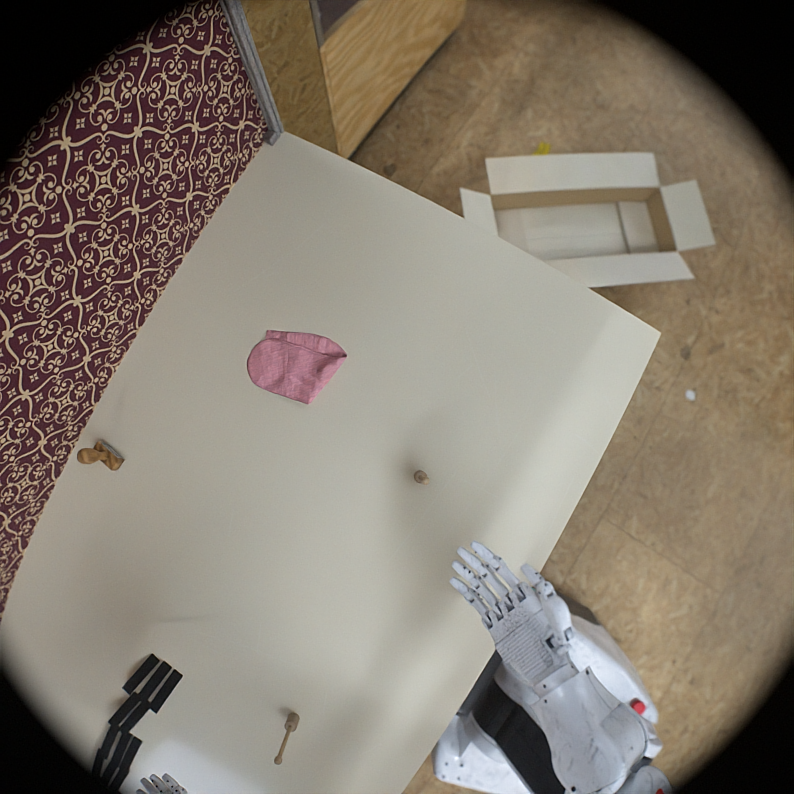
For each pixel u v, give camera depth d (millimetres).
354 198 699
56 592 647
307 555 653
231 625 644
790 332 1418
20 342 469
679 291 1428
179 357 678
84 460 592
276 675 638
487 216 1326
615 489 1375
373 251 691
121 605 646
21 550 641
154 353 679
